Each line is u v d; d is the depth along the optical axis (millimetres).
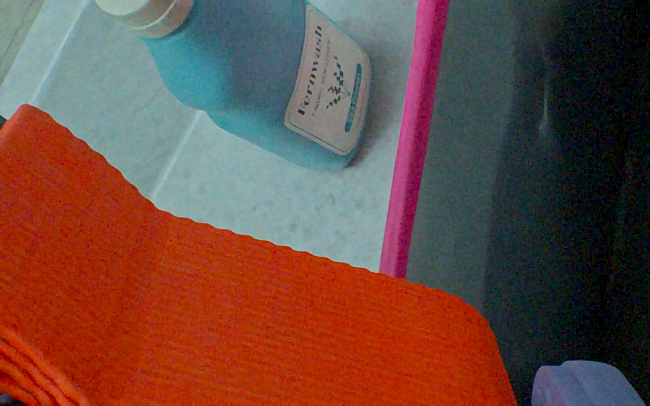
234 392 122
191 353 126
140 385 117
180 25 387
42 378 111
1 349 110
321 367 133
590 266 386
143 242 144
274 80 437
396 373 138
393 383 135
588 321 395
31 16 1778
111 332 122
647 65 469
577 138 365
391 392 133
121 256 137
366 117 526
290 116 456
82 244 131
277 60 435
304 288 149
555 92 329
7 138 138
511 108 281
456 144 250
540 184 315
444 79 239
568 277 354
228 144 576
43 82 540
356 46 512
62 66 541
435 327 152
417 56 226
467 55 251
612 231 444
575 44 351
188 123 589
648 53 470
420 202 232
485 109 267
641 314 449
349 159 526
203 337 130
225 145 577
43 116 148
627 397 129
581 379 133
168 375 121
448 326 154
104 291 127
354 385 132
